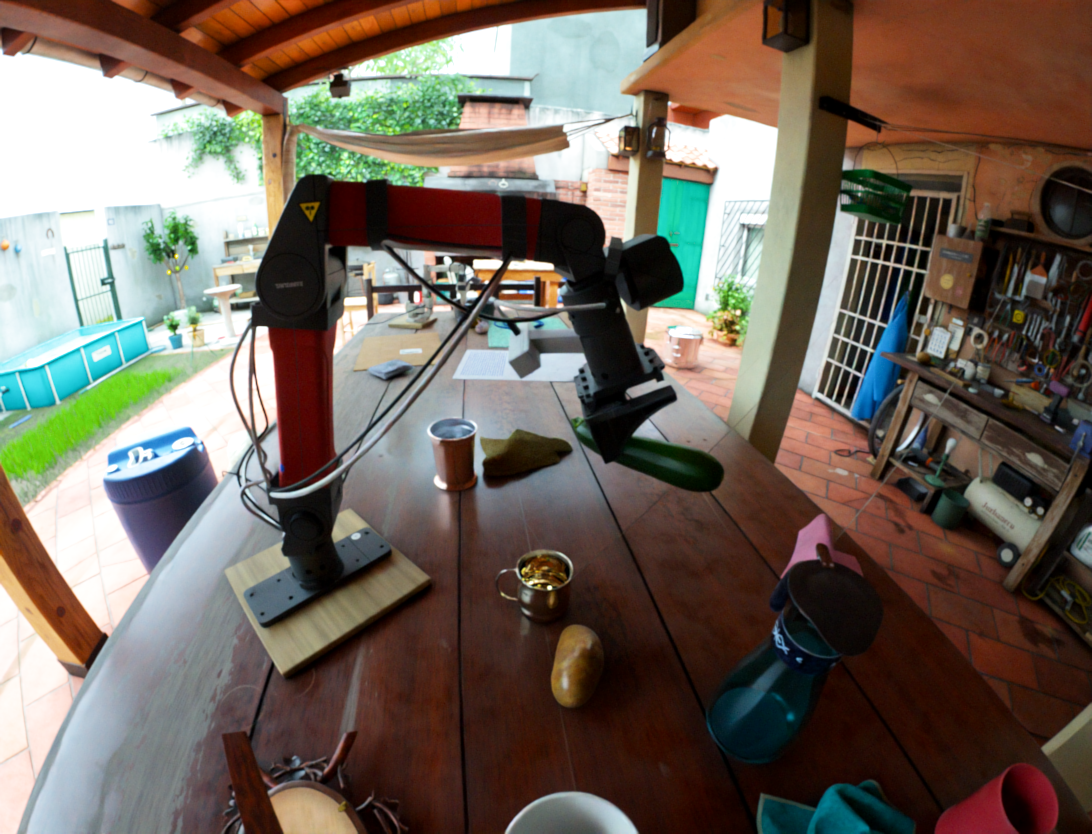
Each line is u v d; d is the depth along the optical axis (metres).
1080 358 1.236
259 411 2.749
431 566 0.558
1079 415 1.187
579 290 0.395
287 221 0.287
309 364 0.362
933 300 2.189
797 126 1.162
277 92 2.096
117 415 2.579
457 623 0.476
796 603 0.267
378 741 0.336
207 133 4.958
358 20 1.847
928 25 0.823
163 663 0.354
